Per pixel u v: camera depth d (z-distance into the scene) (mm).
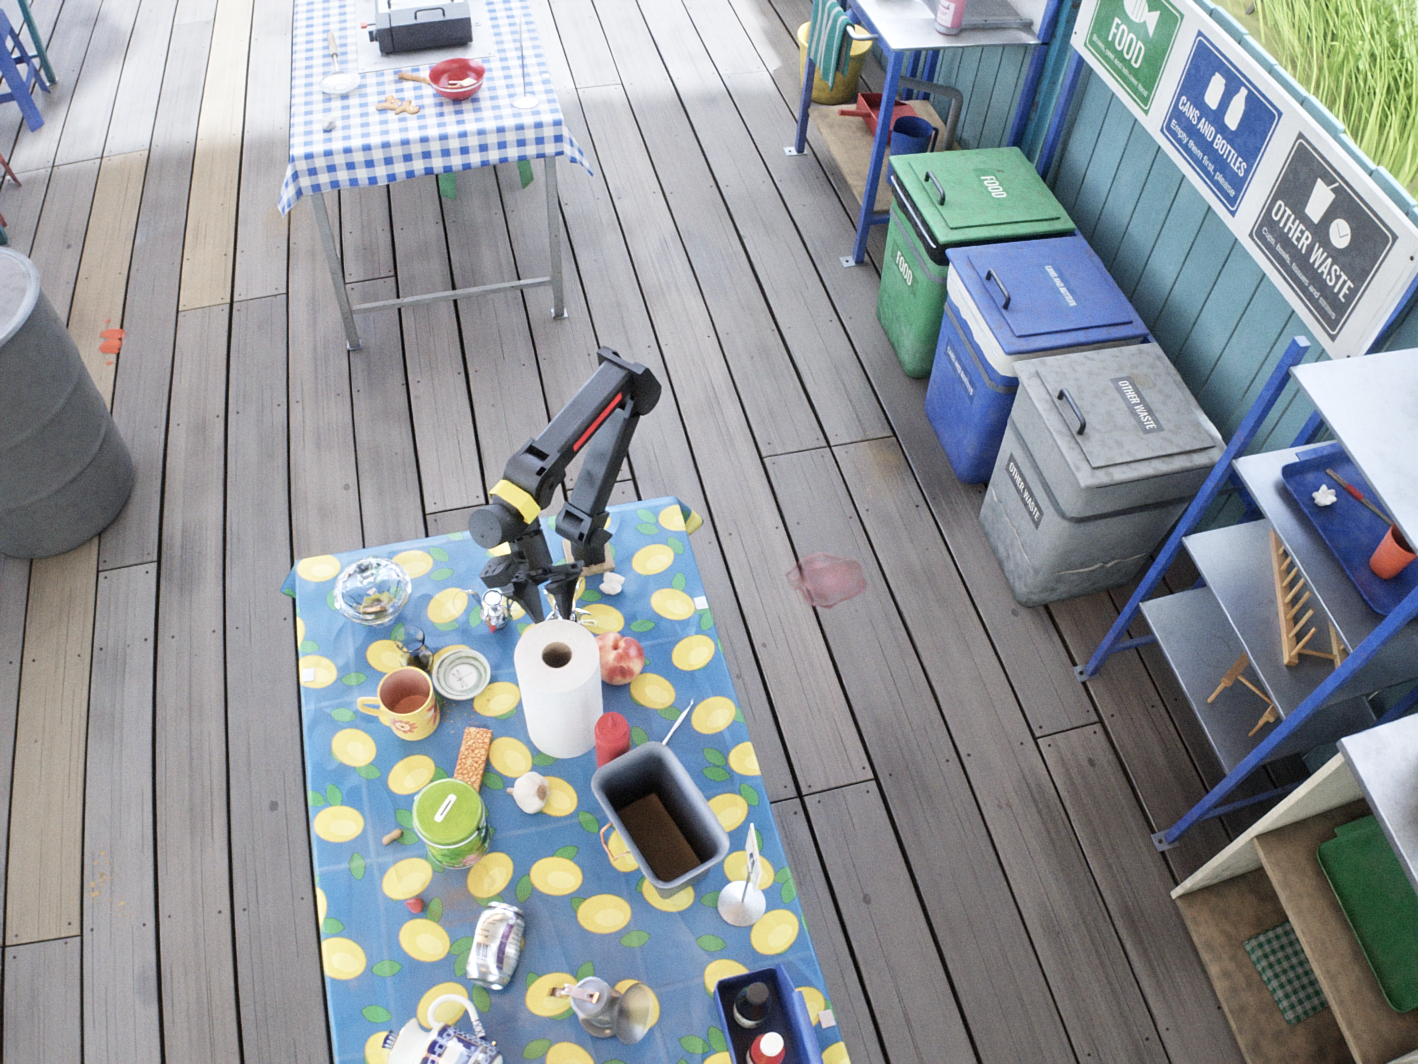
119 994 2129
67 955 2166
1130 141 2907
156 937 2219
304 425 3102
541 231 3670
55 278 3431
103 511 2775
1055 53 3106
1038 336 2656
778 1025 1523
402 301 3213
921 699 2697
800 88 4308
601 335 3386
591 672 1599
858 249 3607
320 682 1809
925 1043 2201
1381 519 1983
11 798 2376
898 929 2349
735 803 1732
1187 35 2456
